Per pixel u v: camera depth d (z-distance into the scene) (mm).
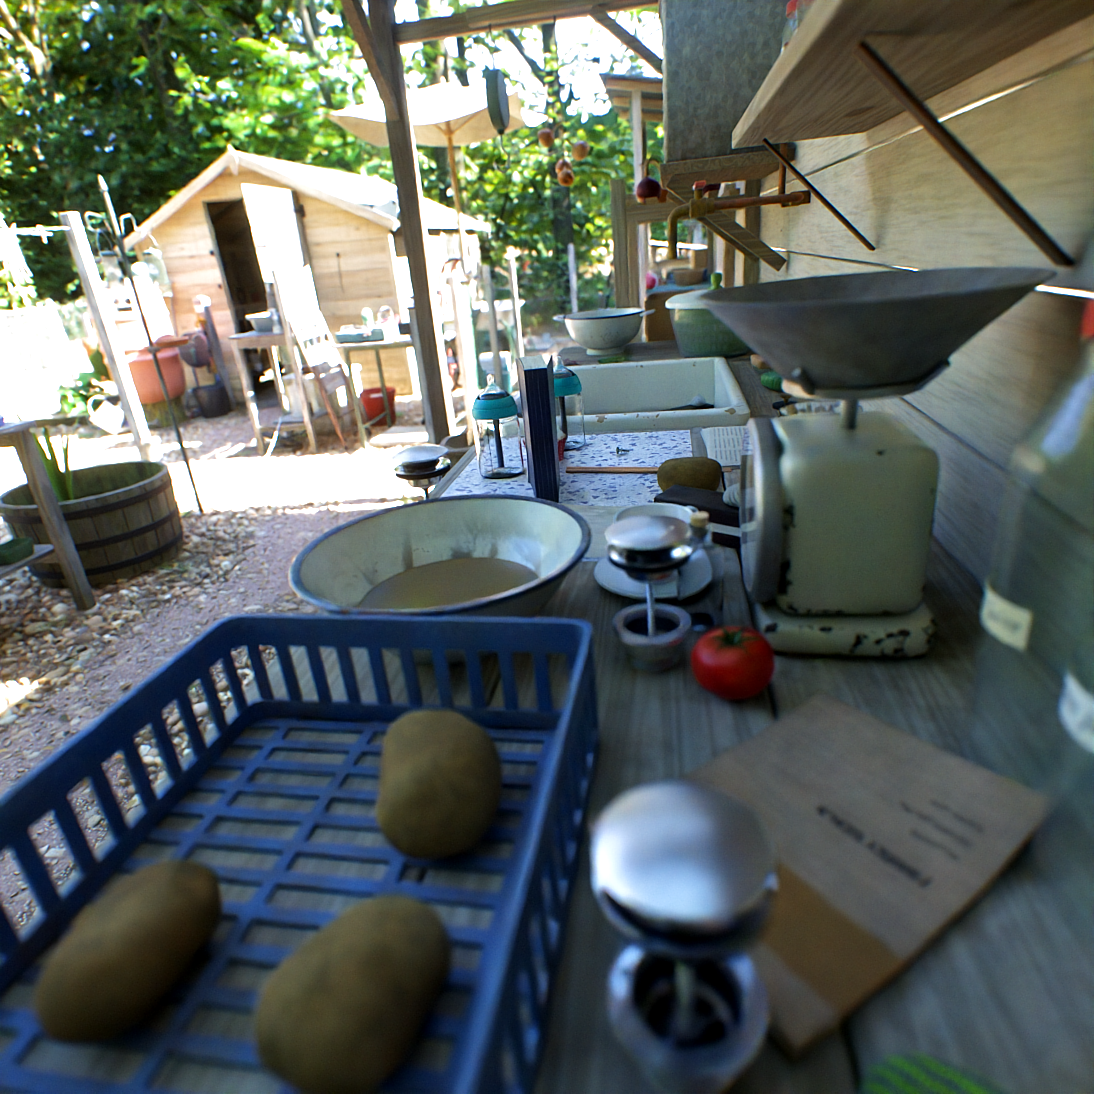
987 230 624
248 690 587
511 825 424
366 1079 273
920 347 454
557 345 9068
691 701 520
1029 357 557
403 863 400
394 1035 281
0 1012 342
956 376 699
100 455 5434
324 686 523
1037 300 545
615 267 2288
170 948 322
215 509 3855
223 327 6679
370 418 5498
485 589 648
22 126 11360
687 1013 288
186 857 423
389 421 5297
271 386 7831
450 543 724
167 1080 309
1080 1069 283
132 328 5866
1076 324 493
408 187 3166
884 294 588
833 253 1207
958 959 326
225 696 2176
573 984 330
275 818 443
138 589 3031
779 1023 294
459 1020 317
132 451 5400
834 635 538
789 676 538
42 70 12739
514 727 509
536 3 2047
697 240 8000
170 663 458
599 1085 291
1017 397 577
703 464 879
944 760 422
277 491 4169
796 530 523
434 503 731
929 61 560
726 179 1961
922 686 513
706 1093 280
